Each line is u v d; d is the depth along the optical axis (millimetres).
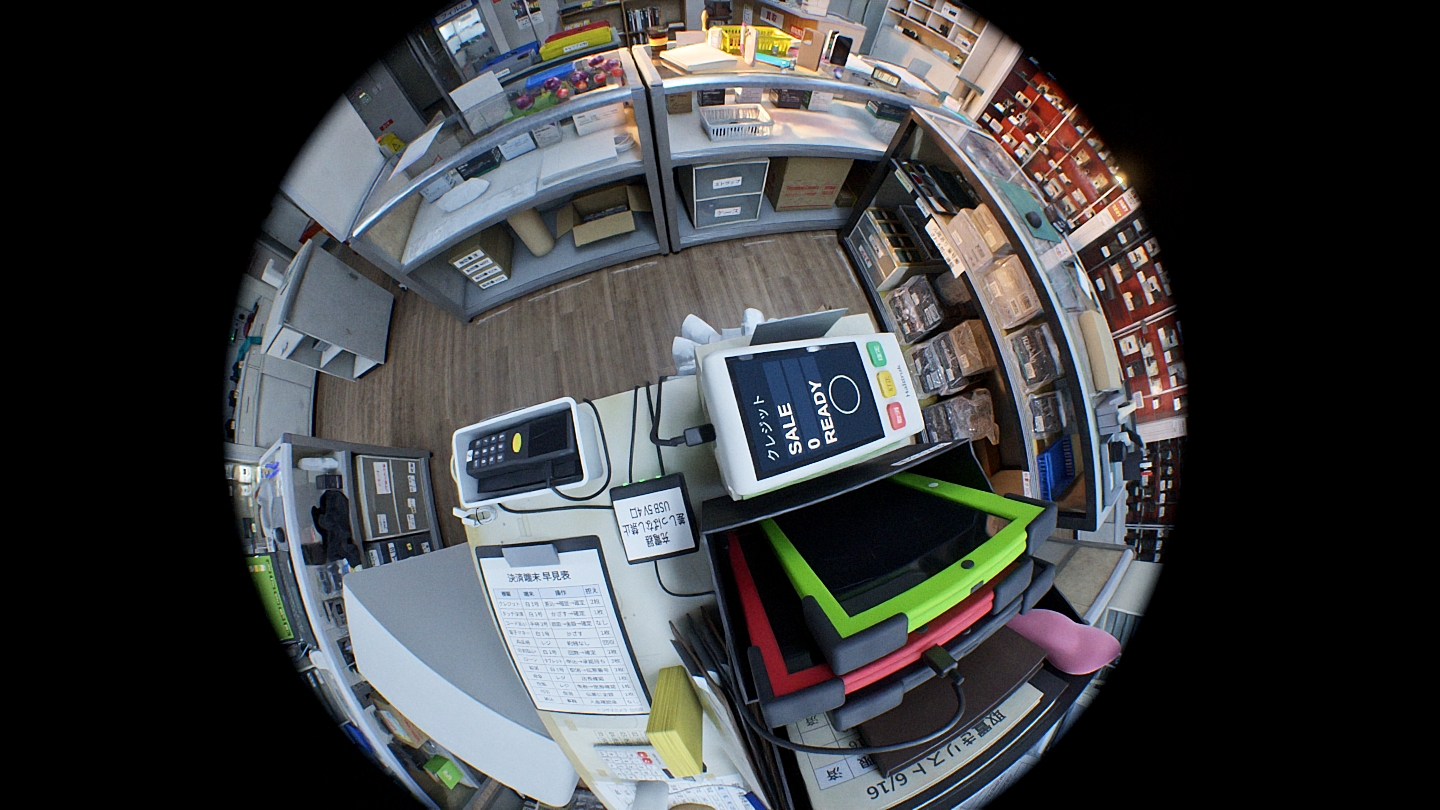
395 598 476
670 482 333
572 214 1256
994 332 712
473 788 413
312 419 1267
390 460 987
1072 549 650
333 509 617
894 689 103
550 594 356
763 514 215
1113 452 348
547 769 314
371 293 1200
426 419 1324
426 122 1719
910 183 817
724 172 1236
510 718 347
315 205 301
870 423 189
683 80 569
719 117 935
